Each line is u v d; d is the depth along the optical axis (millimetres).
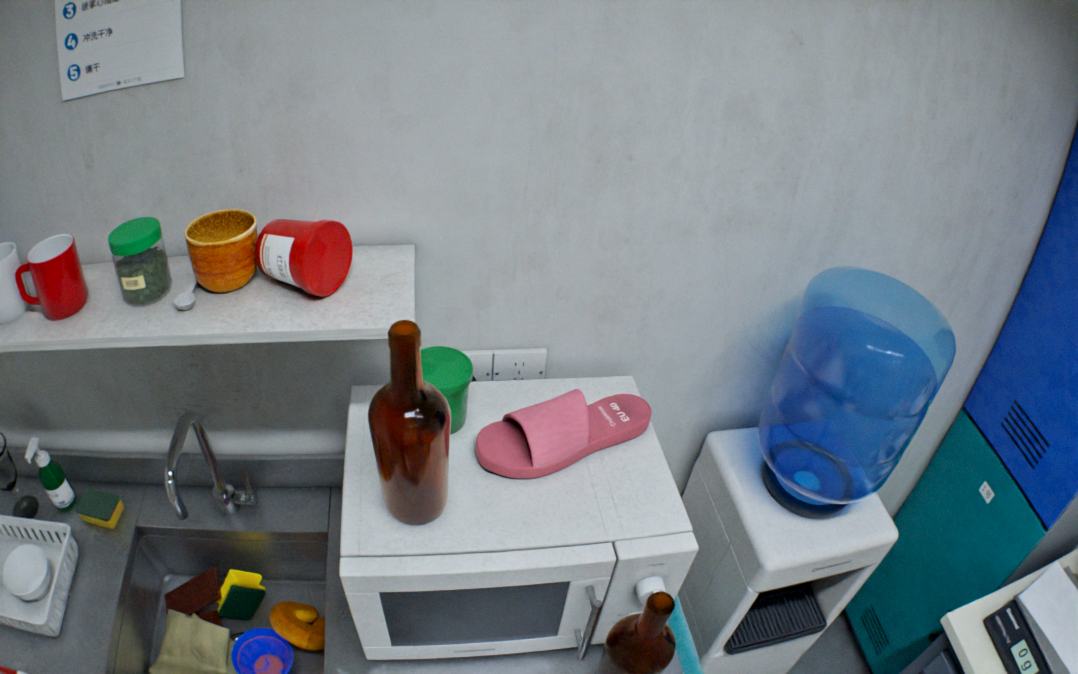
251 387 1018
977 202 1015
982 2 757
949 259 1091
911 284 1114
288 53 710
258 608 1102
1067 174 976
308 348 991
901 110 880
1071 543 1210
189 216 816
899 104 873
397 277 834
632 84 814
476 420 966
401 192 861
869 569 1078
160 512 1051
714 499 1167
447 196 876
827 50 807
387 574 739
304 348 989
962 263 1104
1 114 629
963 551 1342
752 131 879
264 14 670
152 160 751
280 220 779
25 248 770
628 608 880
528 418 891
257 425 1070
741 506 1067
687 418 1226
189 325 716
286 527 1078
